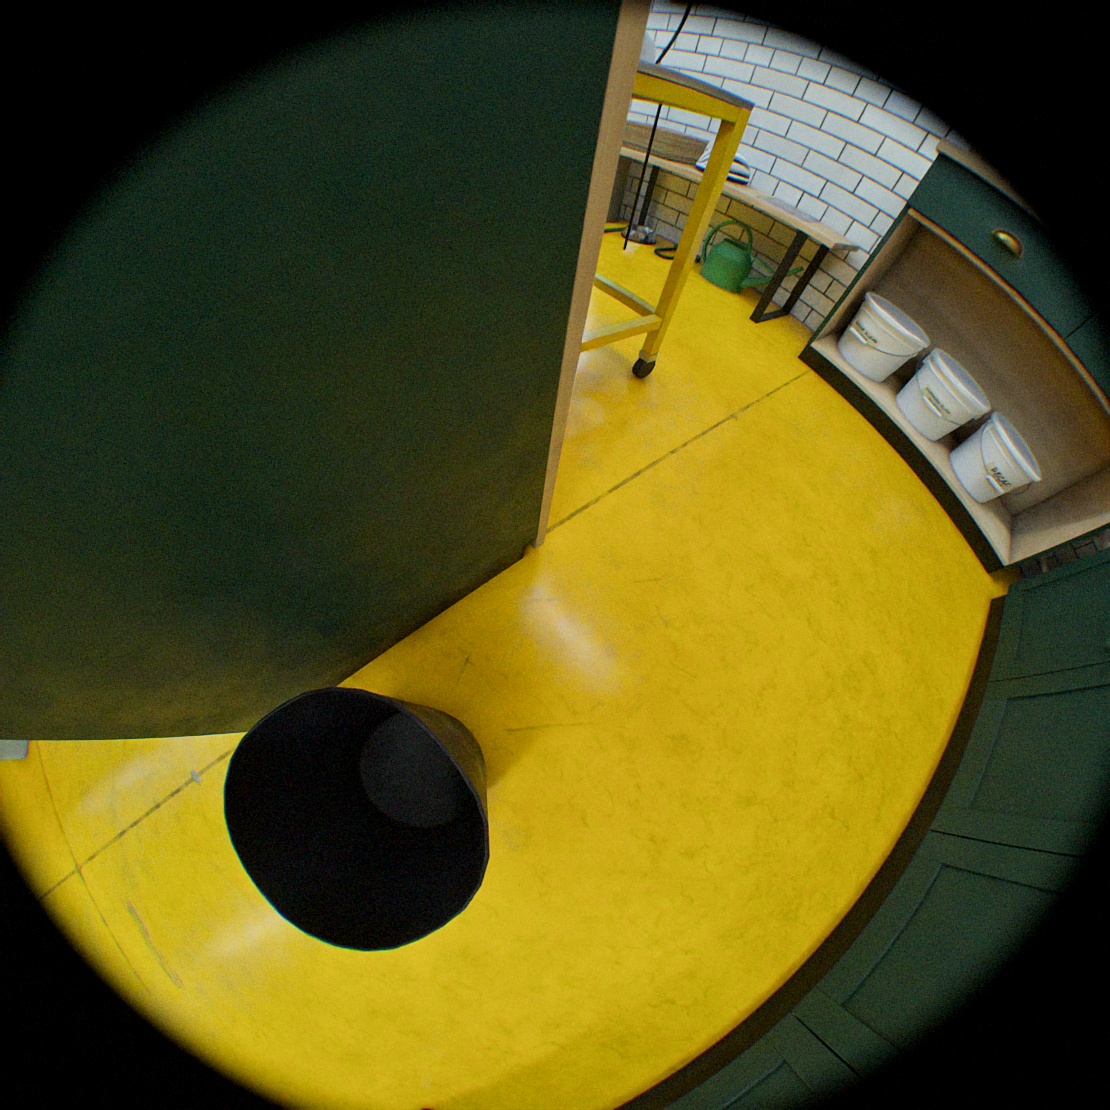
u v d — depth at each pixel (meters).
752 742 0.597
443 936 0.429
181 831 0.416
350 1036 0.310
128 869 0.348
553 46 0.057
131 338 0.071
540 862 0.498
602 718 0.595
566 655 0.628
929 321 0.774
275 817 0.300
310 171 0.069
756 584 0.713
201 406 0.116
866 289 0.821
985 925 0.205
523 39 0.051
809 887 0.489
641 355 0.831
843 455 0.907
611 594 0.675
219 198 0.057
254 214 0.070
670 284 0.625
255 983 0.321
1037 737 0.365
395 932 0.238
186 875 0.383
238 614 0.243
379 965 0.390
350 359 0.156
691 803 0.551
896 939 0.314
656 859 0.511
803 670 0.655
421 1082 0.280
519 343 0.224
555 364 0.267
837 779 0.576
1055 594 0.516
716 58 0.510
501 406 0.273
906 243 0.637
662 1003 0.395
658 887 0.491
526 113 0.085
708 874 0.502
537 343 0.234
